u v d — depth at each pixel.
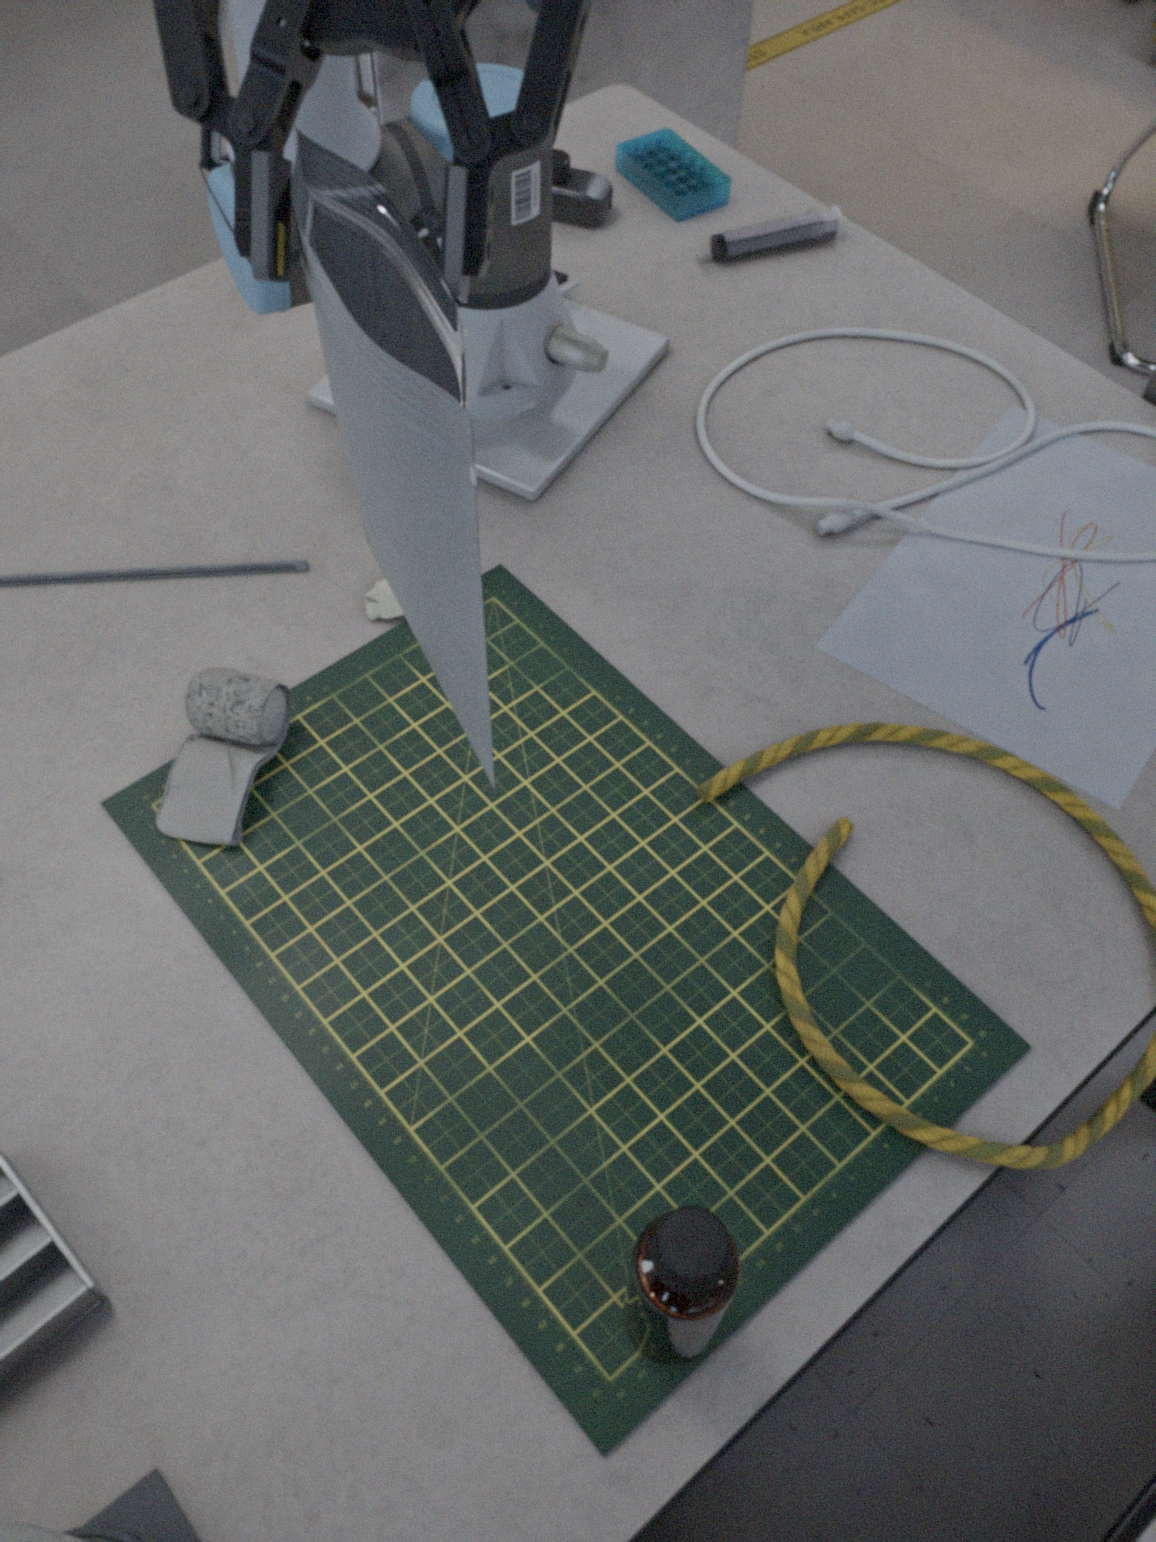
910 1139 0.669
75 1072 0.685
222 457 0.949
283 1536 0.567
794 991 0.702
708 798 0.776
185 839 0.763
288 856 0.758
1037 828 0.780
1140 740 0.818
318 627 0.859
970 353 1.023
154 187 2.554
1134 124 2.746
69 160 2.604
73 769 0.793
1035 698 0.835
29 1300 0.617
